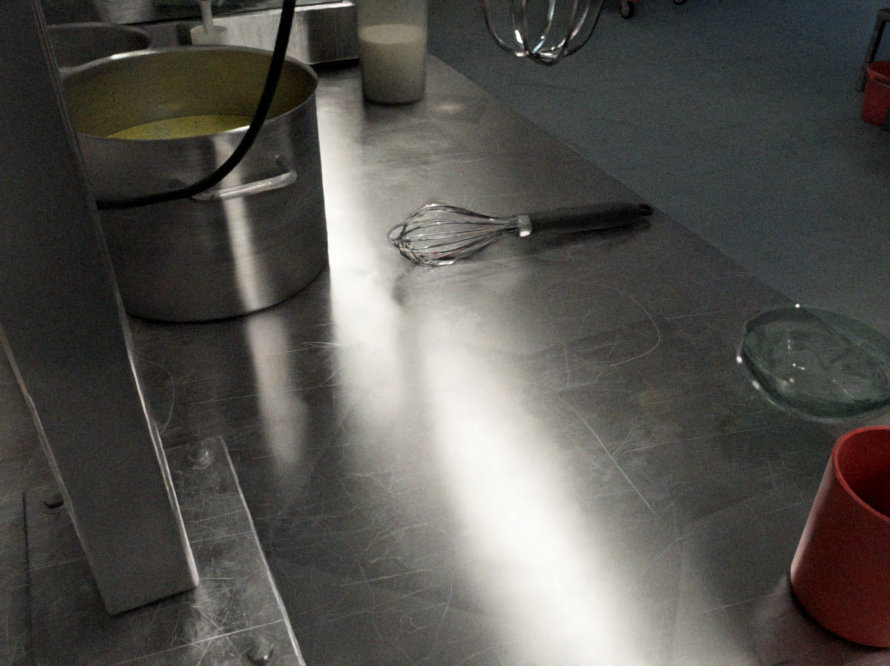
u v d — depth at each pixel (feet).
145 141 1.934
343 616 1.520
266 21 3.770
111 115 2.488
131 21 3.574
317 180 2.351
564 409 2.002
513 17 1.340
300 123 2.169
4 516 1.704
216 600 1.499
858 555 1.372
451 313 2.333
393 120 3.522
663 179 9.646
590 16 15.430
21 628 1.491
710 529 1.700
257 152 2.069
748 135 10.777
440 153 3.244
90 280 1.096
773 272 7.963
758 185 9.546
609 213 2.697
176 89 2.579
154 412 1.974
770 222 8.804
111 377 1.191
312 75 2.338
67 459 1.235
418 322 2.295
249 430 1.926
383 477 1.809
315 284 2.449
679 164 9.999
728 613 1.535
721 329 2.286
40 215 1.021
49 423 1.187
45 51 0.926
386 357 2.162
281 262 2.288
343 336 2.236
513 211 2.849
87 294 1.105
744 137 10.720
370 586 1.574
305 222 2.320
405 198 2.919
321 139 3.344
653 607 1.544
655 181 9.599
